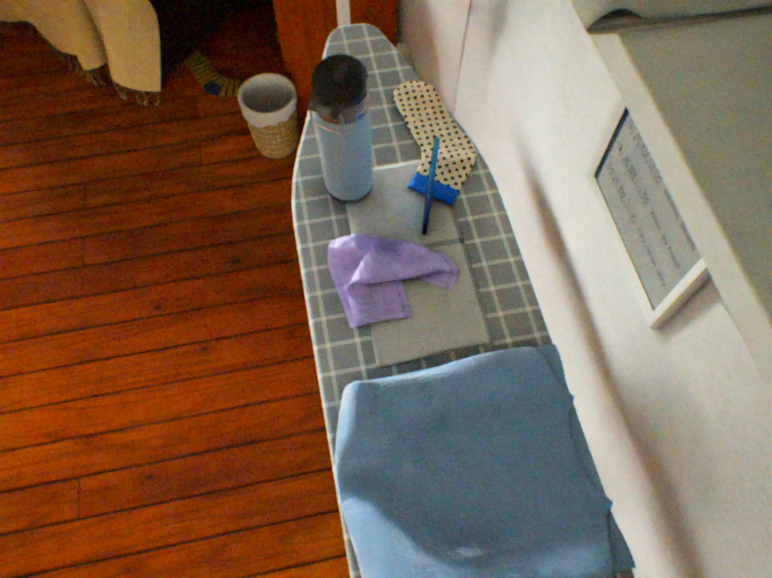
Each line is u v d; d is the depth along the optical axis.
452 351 0.918
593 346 0.971
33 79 2.339
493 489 0.809
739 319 0.281
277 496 1.663
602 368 0.952
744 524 0.665
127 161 2.168
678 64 0.331
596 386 0.986
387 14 1.941
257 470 1.693
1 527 1.619
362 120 0.862
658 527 0.862
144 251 2.003
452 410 0.850
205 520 1.633
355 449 0.805
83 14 2.013
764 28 0.345
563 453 0.843
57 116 2.257
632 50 0.336
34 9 2.176
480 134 1.367
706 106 0.318
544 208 1.072
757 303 0.268
